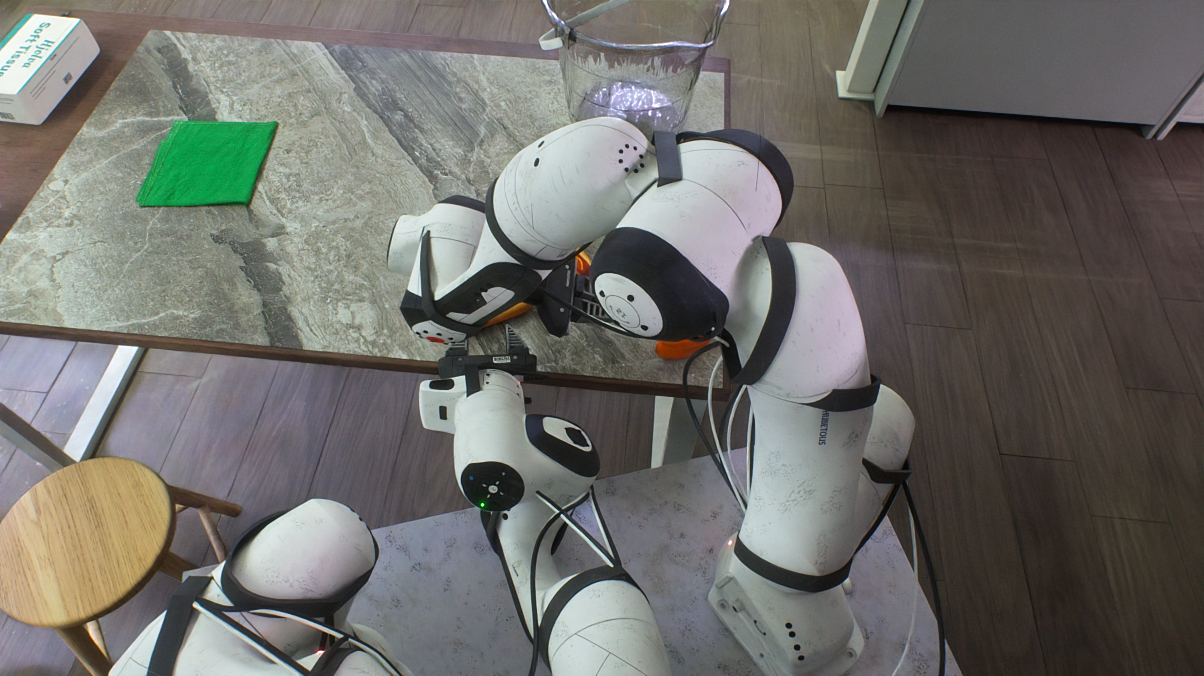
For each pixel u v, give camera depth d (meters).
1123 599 1.713
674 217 0.612
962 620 1.682
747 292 0.625
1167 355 2.081
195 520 1.781
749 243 0.635
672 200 0.623
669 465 1.183
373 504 1.809
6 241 1.284
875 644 1.041
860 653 1.026
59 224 1.307
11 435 1.648
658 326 0.618
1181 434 1.947
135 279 1.244
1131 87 2.412
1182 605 1.708
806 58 2.780
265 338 1.184
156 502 1.337
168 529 1.313
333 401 1.962
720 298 0.614
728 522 1.133
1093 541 1.787
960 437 1.932
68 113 1.465
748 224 0.635
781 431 0.700
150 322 1.198
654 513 1.139
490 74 1.548
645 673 0.678
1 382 1.977
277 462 1.865
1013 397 2.000
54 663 1.604
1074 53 2.336
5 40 1.473
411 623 1.046
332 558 0.721
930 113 2.622
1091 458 1.906
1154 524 1.812
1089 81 2.410
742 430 1.934
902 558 1.107
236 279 1.247
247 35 1.609
